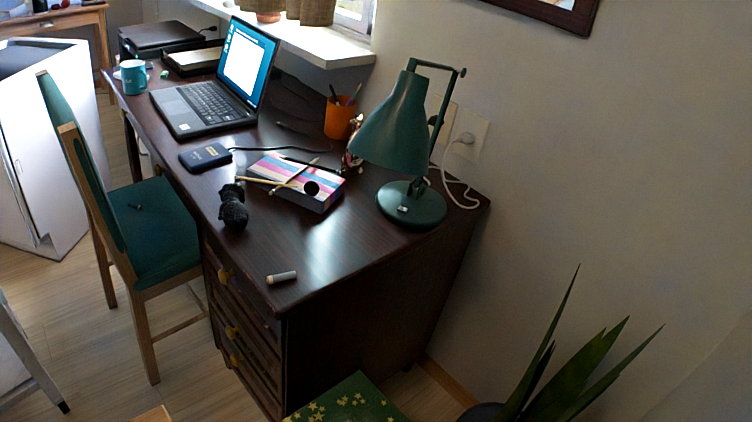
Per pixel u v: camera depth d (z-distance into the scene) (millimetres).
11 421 984
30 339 1234
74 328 1318
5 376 908
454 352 1289
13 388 890
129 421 481
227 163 973
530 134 884
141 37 1640
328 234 815
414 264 912
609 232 797
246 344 985
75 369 1191
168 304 1494
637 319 787
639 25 635
